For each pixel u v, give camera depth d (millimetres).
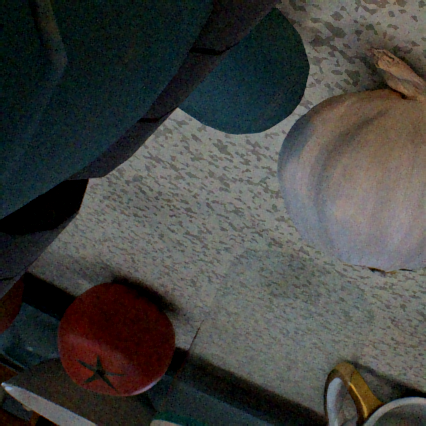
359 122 177
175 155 274
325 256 295
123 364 388
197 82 73
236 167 264
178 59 57
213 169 271
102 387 401
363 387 380
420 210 167
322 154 175
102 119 51
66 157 50
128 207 330
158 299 423
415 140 170
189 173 281
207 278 365
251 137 244
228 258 334
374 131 171
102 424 540
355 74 200
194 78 69
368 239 170
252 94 161
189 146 264
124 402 567
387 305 312
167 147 271
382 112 177
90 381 399
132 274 405
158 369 401
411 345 338
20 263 80
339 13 183
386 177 166
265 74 161
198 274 365
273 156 249
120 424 551
